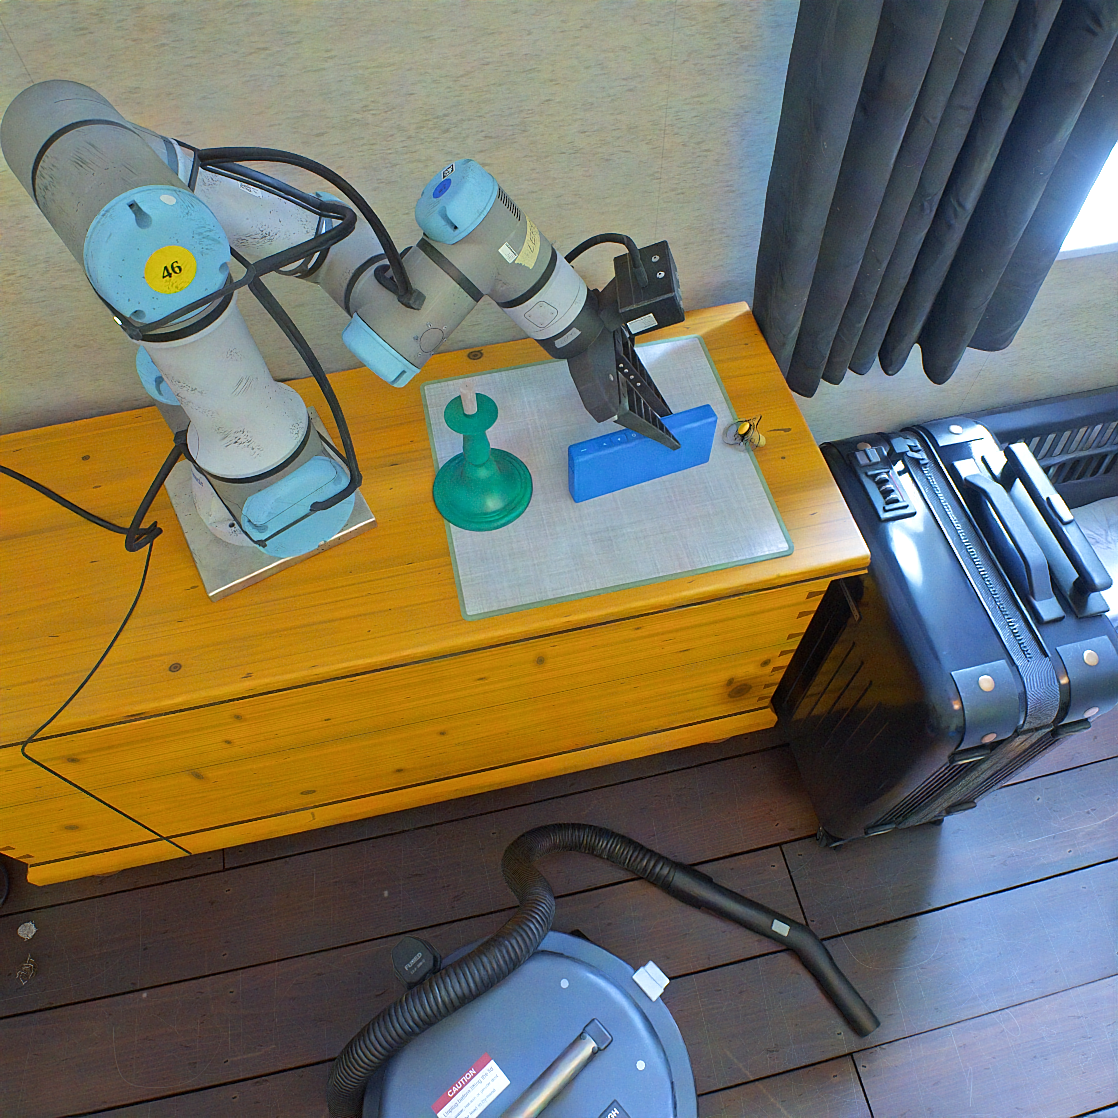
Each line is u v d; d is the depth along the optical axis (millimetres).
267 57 716
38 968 1161
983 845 1221
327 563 838
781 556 828
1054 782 1266
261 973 1155
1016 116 827
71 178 448
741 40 794
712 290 1059
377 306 620
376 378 966
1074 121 765
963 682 795
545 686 967
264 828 1138
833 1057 1085
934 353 1041
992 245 892
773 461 891
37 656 792
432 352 644
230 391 558
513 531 849
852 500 913
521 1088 804
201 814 1076
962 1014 1106
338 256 646
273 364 1005
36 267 830
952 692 794
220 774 979
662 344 979
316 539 687
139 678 778
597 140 852
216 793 1026
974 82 744
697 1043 1099
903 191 829
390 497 878
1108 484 1541
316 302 944
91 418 947
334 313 962
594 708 1058
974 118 805
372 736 980
